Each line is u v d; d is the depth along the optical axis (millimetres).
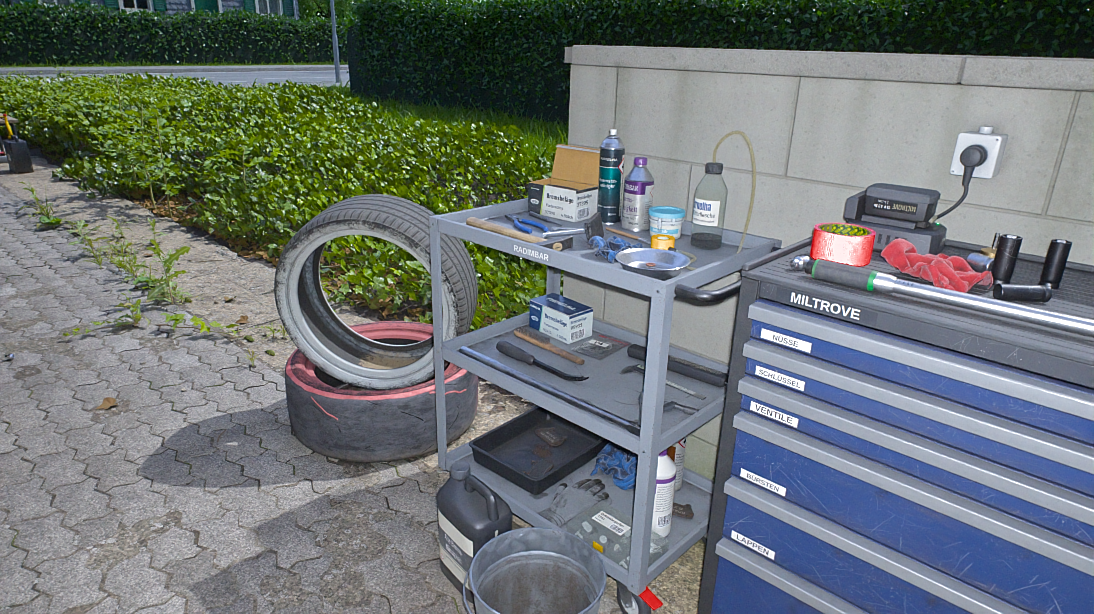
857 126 1456
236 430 2376
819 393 1117
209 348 2986
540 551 1546
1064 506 892
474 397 2402
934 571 1056
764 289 1154
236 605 1648
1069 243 1084
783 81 1540
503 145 6985
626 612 1648
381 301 3529
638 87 1804
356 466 2193
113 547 1825
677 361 1773
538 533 1532
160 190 5845
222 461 2202
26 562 1767
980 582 1014
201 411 2488
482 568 1470
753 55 1561
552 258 1461
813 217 1569
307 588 1704
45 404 2511
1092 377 871
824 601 1178
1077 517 885
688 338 1891
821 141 1515
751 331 1175
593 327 2036
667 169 1805
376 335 2626
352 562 1792
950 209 1308
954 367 942
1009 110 1268
